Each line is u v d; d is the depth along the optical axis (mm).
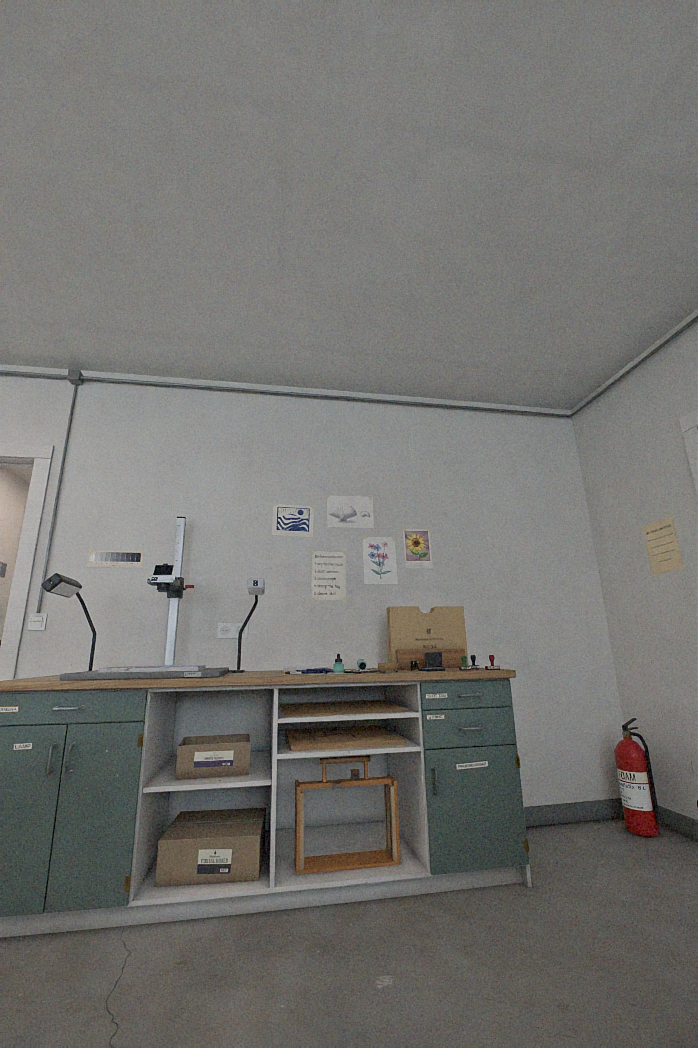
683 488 2385
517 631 2780
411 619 2411
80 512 2529
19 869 1558
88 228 1835
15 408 2625
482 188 1703
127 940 1532
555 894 1780
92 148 1539
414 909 1699
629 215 1815
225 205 1753
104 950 1479
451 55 1311
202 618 2487
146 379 2815
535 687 2702
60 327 2391
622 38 1273
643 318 2396
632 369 2702
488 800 1887
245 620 2359
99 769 1682
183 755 1846
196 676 1830
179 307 2272
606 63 1330
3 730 1662
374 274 2094
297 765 2353
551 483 3118
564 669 2764
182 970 1383
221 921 1640
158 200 1727
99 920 1607
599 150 1572
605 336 2534
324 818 2307
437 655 2232
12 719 1677
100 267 2024
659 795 2466
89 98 1397
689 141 1543
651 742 2532
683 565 2370
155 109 1432
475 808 1870
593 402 3084
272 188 1692
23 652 2292
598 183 1687
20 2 1178
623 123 1489
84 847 1608
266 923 1625
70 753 1650
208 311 2303
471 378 2916
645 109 1448
